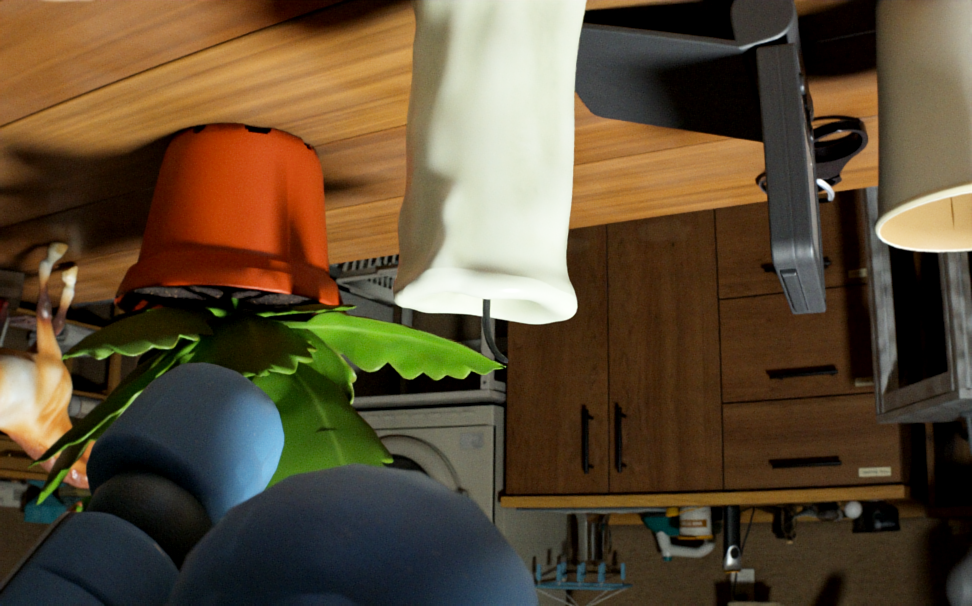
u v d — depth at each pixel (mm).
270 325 386
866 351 2273
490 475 2691
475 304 264
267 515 57
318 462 373
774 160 286
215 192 402
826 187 455
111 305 3402
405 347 425
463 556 56
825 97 384
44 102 390
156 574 120
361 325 426
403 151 451
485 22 243
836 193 2389
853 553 2634
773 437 2341
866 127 411
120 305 424
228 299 428
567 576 3042
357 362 428
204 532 131
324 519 56
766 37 295
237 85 380
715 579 2812
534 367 2703
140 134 427
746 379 2406
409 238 245
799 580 2692
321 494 58
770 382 2374
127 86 378
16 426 554
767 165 287
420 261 238
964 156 261
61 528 120
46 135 425
